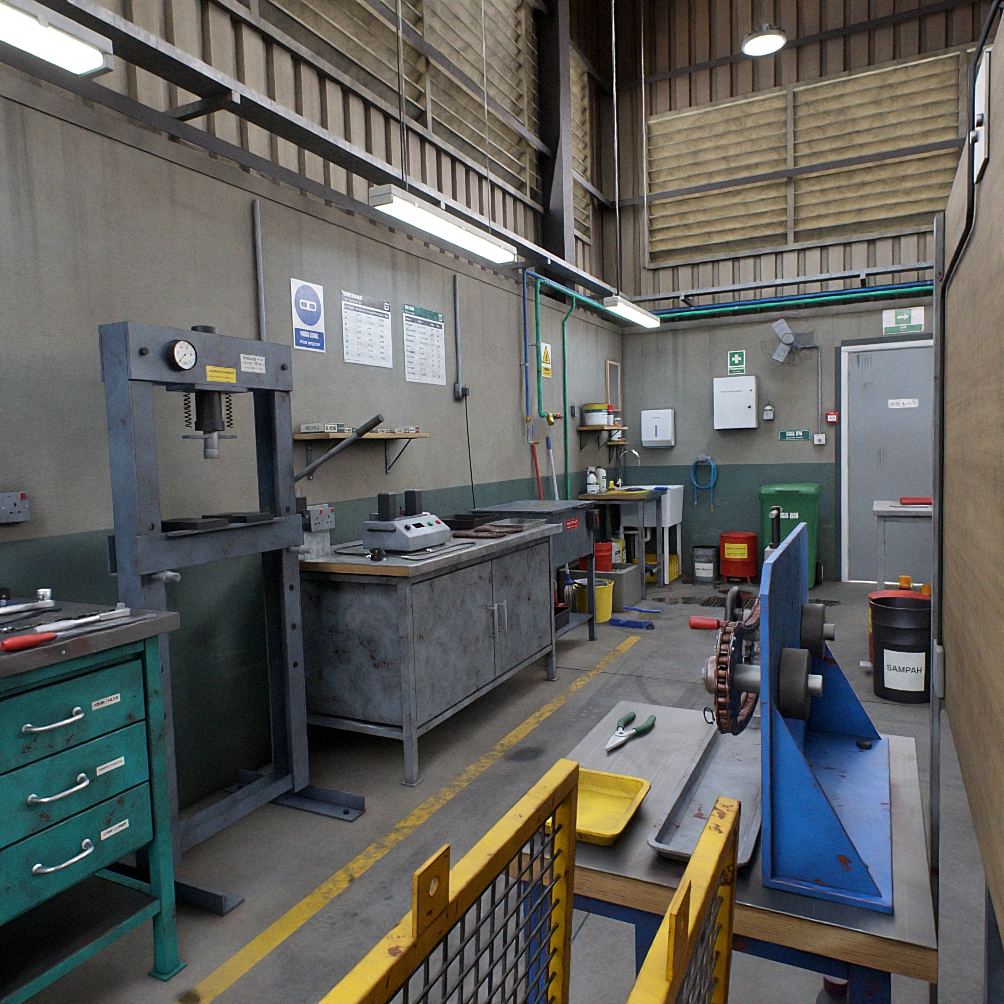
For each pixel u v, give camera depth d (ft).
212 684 9.498
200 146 9.815
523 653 12.526
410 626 9.480
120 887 6.295
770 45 18.032
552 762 10.118
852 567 21.942
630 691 12.907
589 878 2.967
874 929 2.531
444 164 16.113
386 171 12.071
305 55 12.052
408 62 14.757
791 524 20.812
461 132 16.958
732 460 23.176
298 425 10.888
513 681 13.660
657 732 4.307
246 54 11.083
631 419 24.497
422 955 1.583
